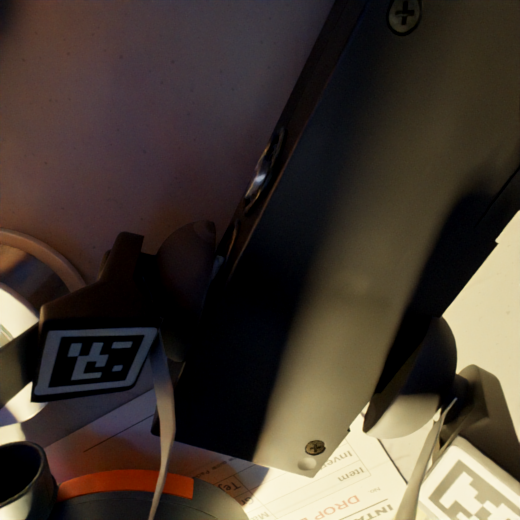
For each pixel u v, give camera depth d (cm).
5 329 10.5
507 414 7.8
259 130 10.7
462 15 6.4
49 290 11.0
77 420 14.9
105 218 11.5
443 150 7.4
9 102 9.9
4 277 9.9
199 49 9.7
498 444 6.7
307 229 7.9
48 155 10.6
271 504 17.9
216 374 9.4
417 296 8.9
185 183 11.2
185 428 10.2
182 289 8.3
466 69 6.8
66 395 6.9
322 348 9.3
